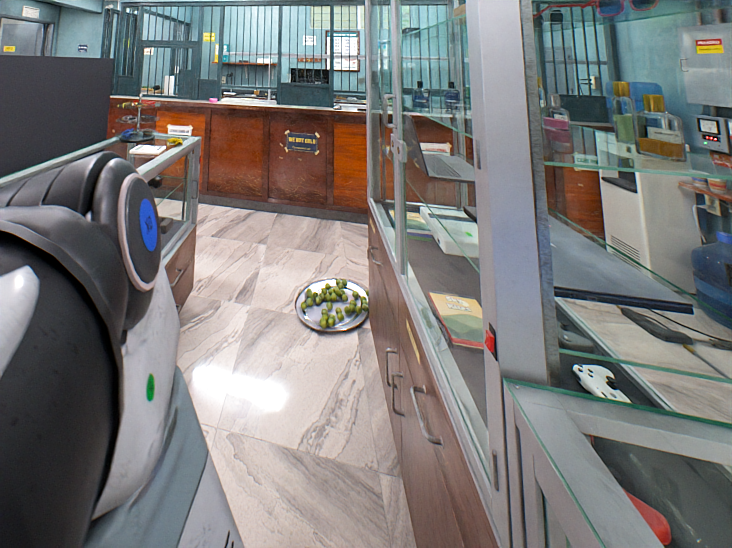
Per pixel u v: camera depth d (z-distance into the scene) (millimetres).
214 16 5242
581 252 698
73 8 5295
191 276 1735
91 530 133
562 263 656
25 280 90
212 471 180
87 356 93
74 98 1547
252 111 2950
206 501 169
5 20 6078
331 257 2198
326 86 2996
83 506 78
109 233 150
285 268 2065
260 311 1701
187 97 3246
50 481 69
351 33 4756
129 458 133
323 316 1639
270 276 1983
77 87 1565
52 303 92
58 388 80
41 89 1366
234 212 2812
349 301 1792
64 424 77
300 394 1280
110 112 3242
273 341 1520
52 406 76
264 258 2163
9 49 5757
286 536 894
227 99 3359
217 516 171
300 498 973
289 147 2847
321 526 916
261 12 5092
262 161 2880
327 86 2994
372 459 1075
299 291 1860
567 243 733
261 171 2870
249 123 2947
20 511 61
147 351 157
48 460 70
